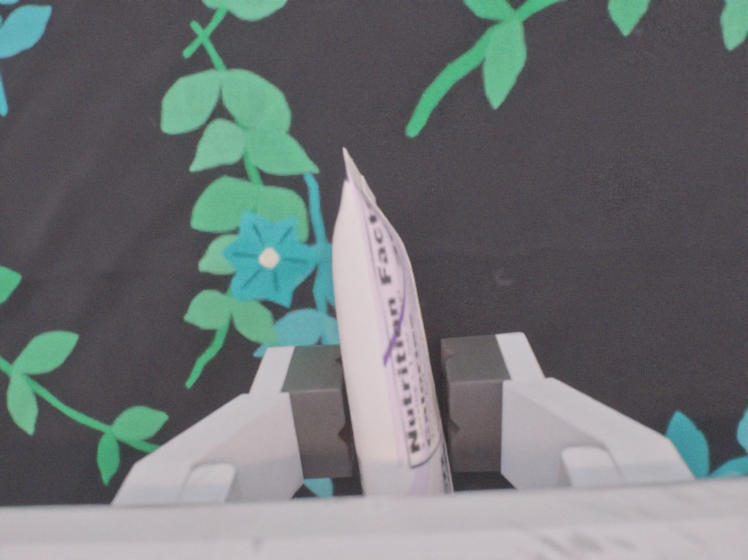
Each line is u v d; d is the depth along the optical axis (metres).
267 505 0.054
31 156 0.131
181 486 0.067
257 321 0.125
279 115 0.124
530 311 0.119
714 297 0.115
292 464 0.090
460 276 0.120
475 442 0.090
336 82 0.123
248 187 0.125
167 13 0.127
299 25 0.124
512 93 0.119
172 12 0.127
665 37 0.116
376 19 0.122
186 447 0.074
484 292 0.120
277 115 0.124
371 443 0.080
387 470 0.079
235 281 0.125
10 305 0.131
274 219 0.124
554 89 0.118
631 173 0.116
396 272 0.081
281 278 0.124
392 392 0.079
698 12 0.115
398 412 0.079
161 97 0.127
